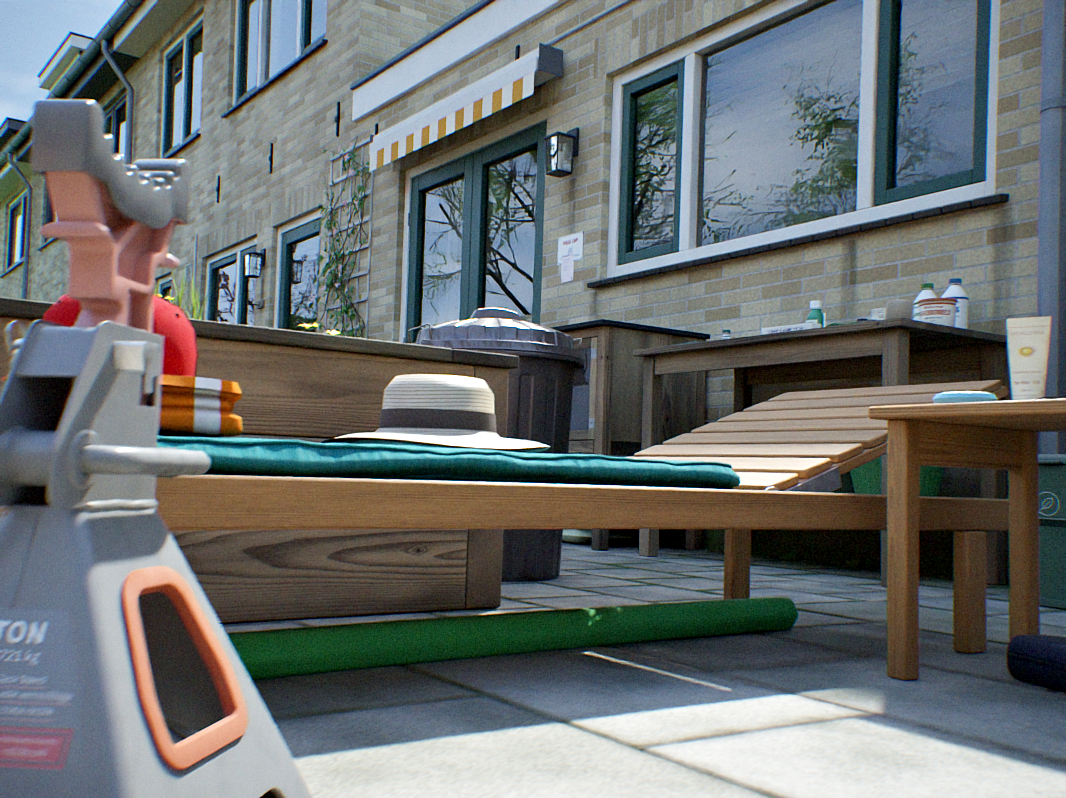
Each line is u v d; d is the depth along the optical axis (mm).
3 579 746
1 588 744
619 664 1673
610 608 1867
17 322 808
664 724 1279
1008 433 1827
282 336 2038
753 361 3677
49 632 727
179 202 908
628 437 4379
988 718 1401
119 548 789
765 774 1081
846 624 2276
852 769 1117
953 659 1873
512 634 1711
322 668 1521
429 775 1030
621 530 5081
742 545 2429
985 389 2059
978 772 1133
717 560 3998
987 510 1987
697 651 1830
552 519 1419
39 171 779
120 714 708
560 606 2396
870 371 3892
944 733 1303
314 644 1509
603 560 3791
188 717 919
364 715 1273
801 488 1753
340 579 2106
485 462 1398
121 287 828
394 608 2172
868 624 2293
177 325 1294
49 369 772
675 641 1934
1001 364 3499
